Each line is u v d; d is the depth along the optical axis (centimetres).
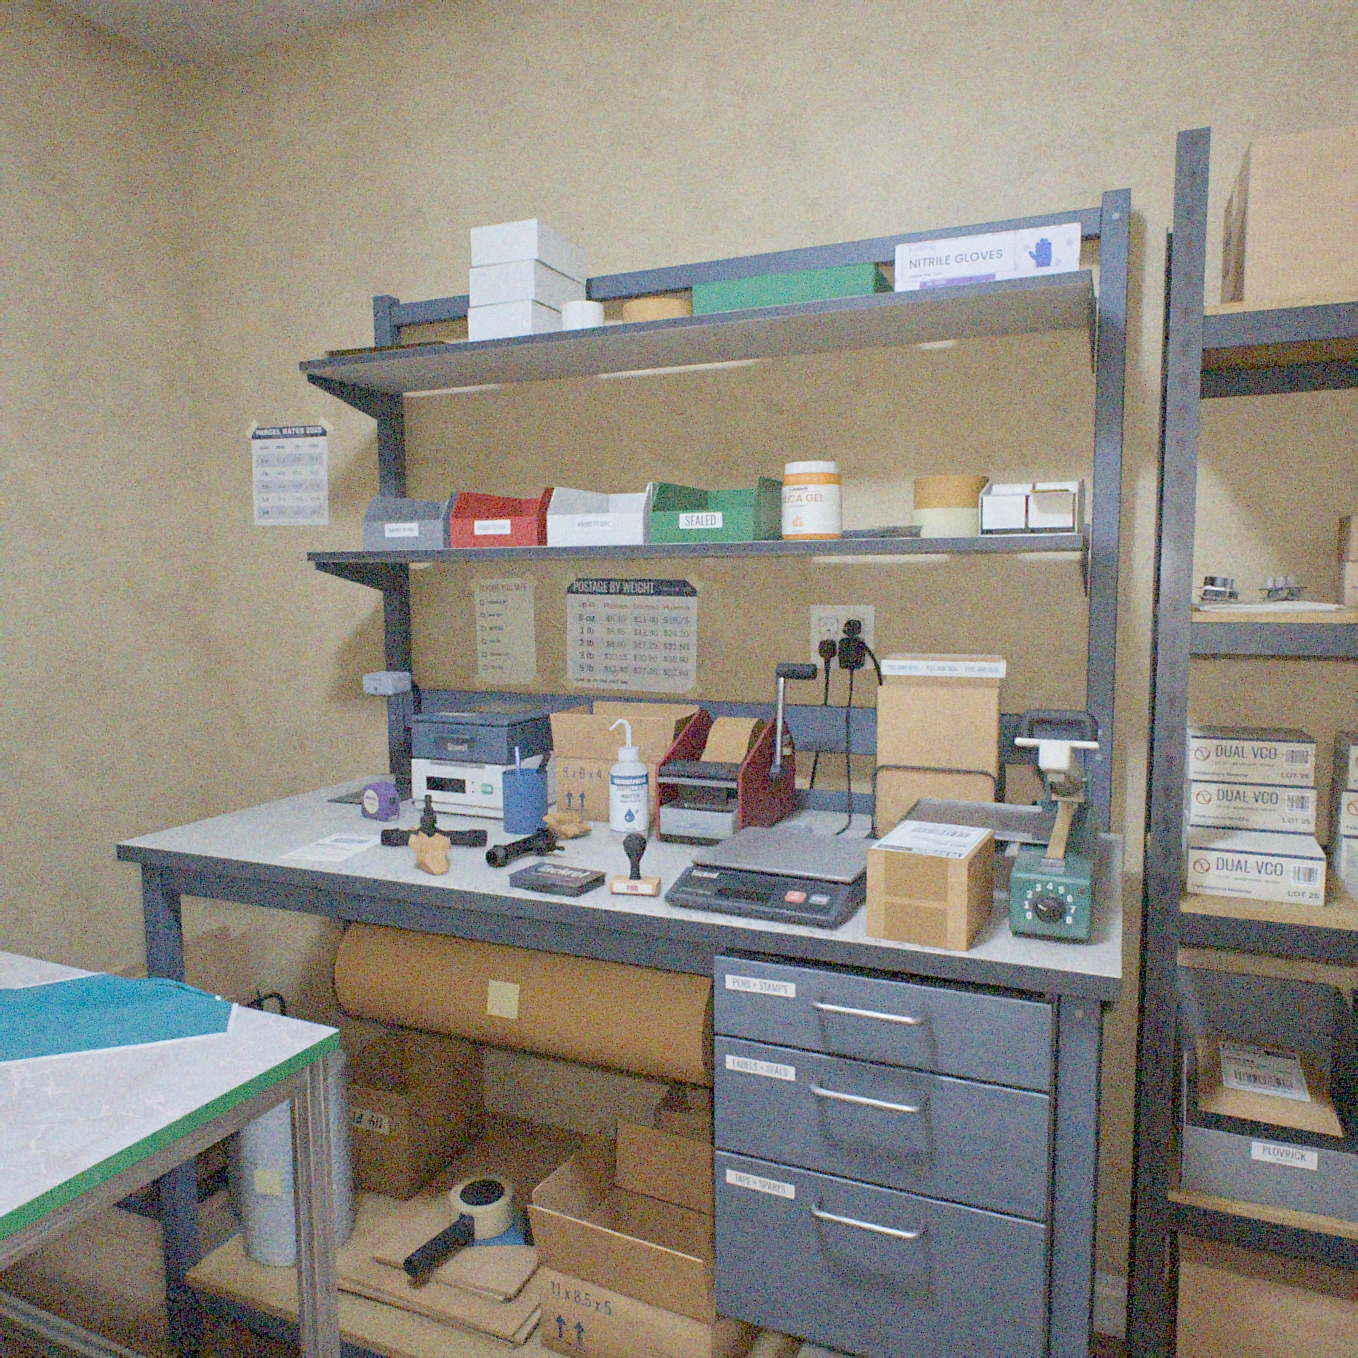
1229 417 157.4
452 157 207.0
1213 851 130.9
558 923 134.5
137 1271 194.0
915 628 179.2
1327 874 139.9
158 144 228.3
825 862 131.7
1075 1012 109.0
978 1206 114.3
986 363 170.6
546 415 203.9
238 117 227.4
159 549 231.9
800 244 180.9
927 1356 117.4
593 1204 164.6
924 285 143.1
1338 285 121.8
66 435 210.8
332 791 200.5
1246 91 152.7
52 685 209.7
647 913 125.9
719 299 155.3
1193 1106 152.6
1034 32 163.2
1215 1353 135.7
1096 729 115.2
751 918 123.7
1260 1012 159.0
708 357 177.2
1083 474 166.3
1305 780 137.9
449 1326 157.0
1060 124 162.9
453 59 204.8
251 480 235.5
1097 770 163.3
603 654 203.7
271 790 241.8
